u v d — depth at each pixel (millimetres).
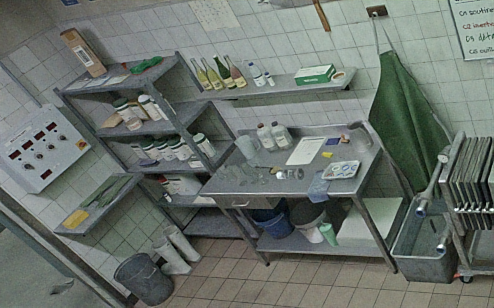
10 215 3517
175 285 4280
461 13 2821
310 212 3968
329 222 3876
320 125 3685
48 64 3643
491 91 3130
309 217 3980
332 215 4084
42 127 3488
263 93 3329
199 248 4570
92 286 4043
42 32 3606
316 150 3616
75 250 3797
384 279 3735
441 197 3821
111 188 3890
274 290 3940
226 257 4381
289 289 3907
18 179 3404
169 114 3483
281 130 3634
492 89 3118
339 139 3632
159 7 3340
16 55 3458
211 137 4136
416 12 2889
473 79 3103
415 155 3506
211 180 3681
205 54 3524
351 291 3731
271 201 3505
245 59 3462
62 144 3606
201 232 4536
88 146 3775
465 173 2921
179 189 4298
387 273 3771
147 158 4171
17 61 3463
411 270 3541
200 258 4451
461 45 2960
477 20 2825
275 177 3496
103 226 3996
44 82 3617
